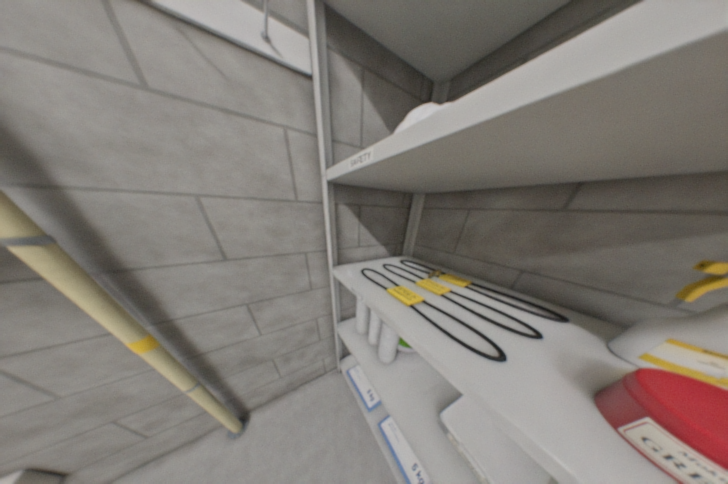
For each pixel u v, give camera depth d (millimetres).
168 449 598
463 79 434
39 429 379
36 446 390
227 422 607
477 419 378
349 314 783
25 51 201
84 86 229
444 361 226
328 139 396
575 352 250
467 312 341
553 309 364
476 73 409
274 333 602
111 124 252
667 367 211
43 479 419
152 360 380
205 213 354
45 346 323
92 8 209
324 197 447
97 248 300
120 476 546
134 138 268
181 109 278
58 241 276
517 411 171
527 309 347
